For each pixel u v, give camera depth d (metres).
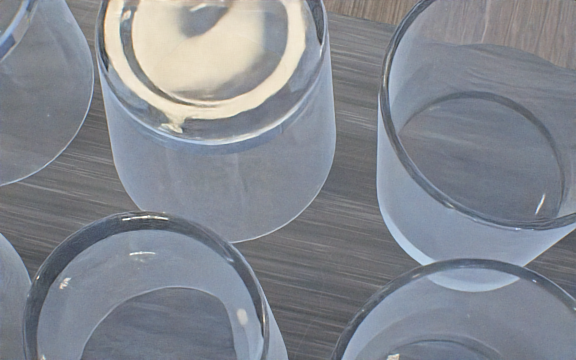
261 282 0.398
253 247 0.401
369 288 0.397
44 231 0.403
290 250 0.401
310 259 0.400
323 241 0.402
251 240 0.402
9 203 0.406
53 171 0.409
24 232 0.402
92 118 0.415
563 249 0.402
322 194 0.407
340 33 0.425
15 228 0.403
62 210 0.405
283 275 0.399
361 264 0.400
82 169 0.409
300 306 0.395
